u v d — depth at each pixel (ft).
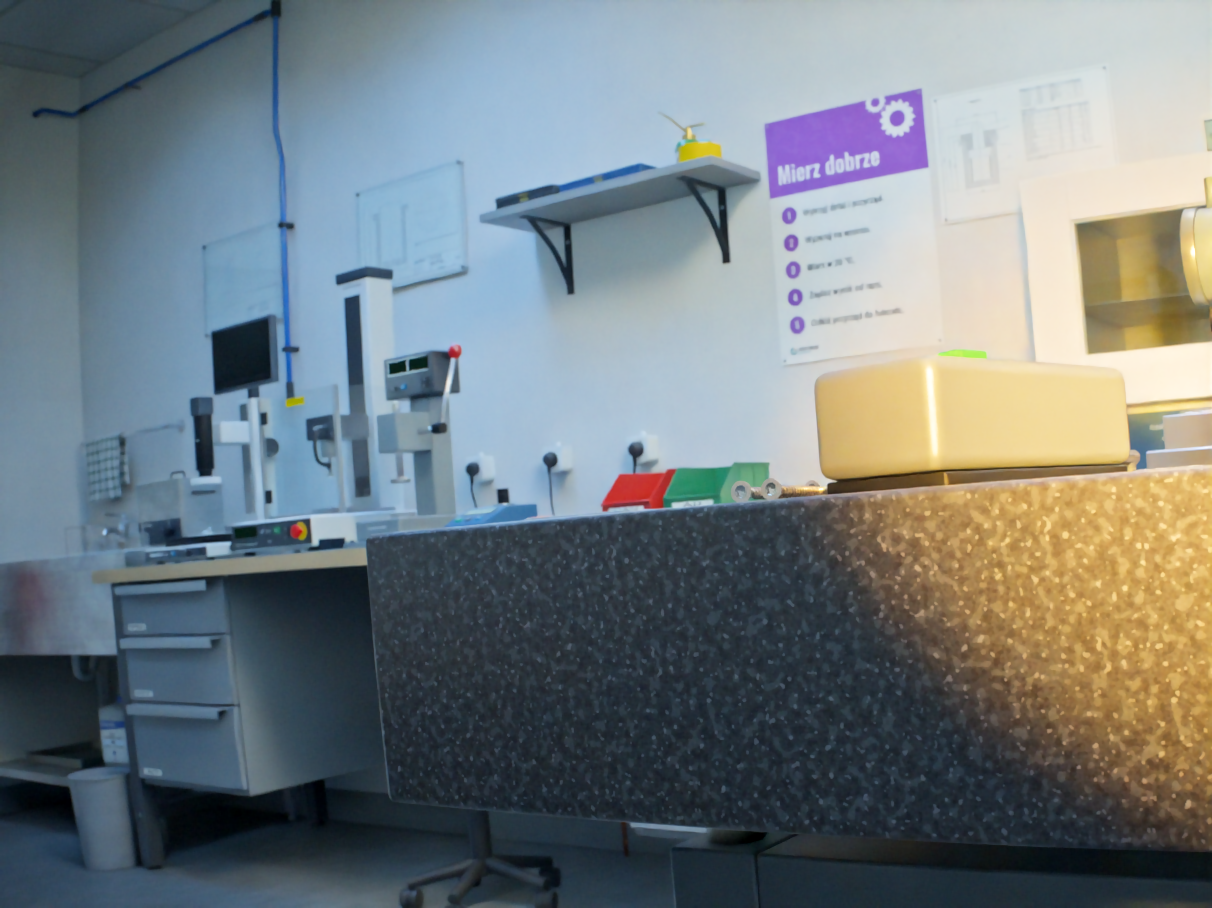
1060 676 1.160
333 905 10.129
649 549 1.369
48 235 15.079
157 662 11.028
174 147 14.304
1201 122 7.475
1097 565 1.137
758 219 10.479
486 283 11.940
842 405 1.564
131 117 14.756
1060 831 1.169
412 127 12.315
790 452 10.483
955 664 1.209
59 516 15.228
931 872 1.527
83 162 15.348
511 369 11.850
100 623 12.159
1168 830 1.119
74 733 15.269
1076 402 1.672
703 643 1.344
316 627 11.305
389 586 1.564
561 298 11.514
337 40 12.808
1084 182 7.427
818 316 10.265
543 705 1.455
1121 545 1.125
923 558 1.218
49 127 15.024
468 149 11.964
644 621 1.378
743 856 1.655
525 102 11.592
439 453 10.152
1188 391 7.229
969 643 1.201
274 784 10.799
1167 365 7.277
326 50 12.898
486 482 12.086
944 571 1.208
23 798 14.548
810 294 10.285
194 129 14.093
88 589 12.235
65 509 15.307
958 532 1.199
